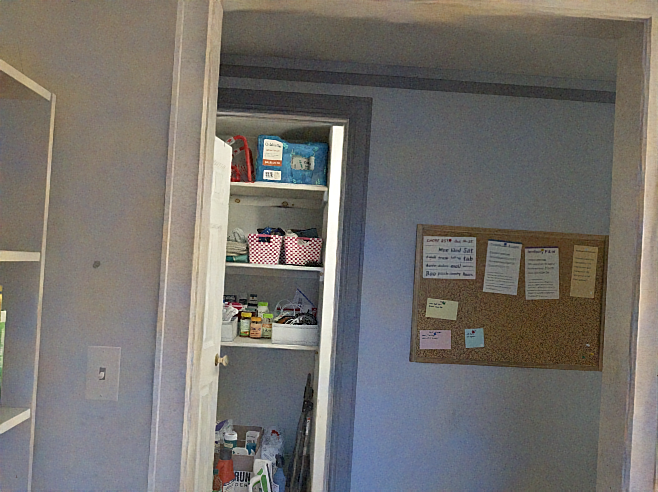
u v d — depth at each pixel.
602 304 2.627
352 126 2.605
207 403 3.221
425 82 2.615
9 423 1.215
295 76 2.602
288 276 4.364
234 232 3.842
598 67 2.505
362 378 2.605
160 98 1.382
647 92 1.411
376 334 2.610
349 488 2.577
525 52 2.387
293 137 4.319
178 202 1.367
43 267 1.327
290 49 2.511
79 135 1.374
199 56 1.375
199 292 1.405
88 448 1.364
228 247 3.783
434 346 2.604
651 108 1.412
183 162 1.369
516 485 2.623
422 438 2.611
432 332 2.605
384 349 2.611
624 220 1.465
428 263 2.609
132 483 1.367
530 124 2.649
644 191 1.406
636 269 1.410
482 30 2.193
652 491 1.396
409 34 2.273
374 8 1.445
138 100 1.380
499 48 2.361
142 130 1.380
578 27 1.483
